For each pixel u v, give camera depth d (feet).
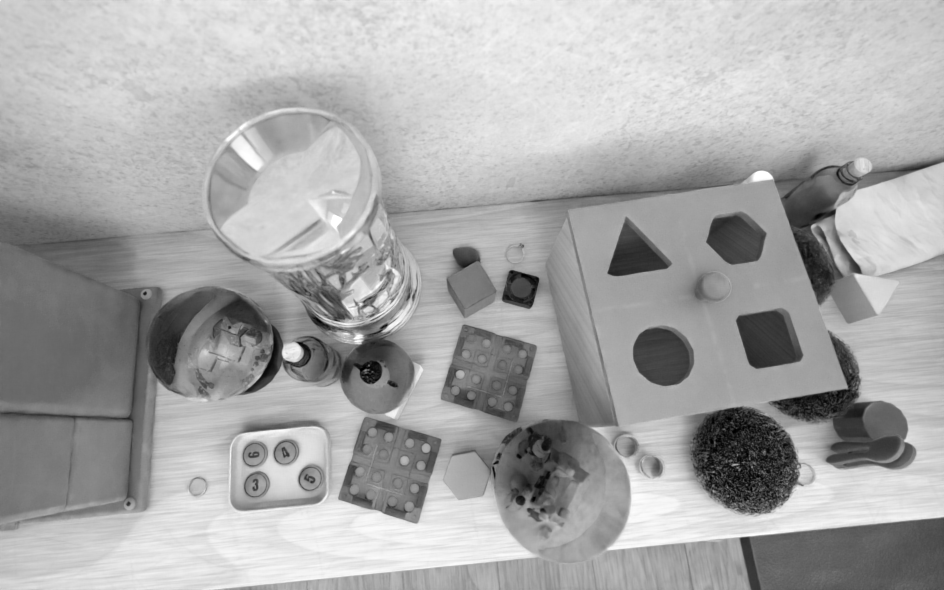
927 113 1.493
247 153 1.046
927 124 1.554
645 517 1.537
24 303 1.204
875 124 1.526
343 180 1.030
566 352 1.631
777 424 1.509
